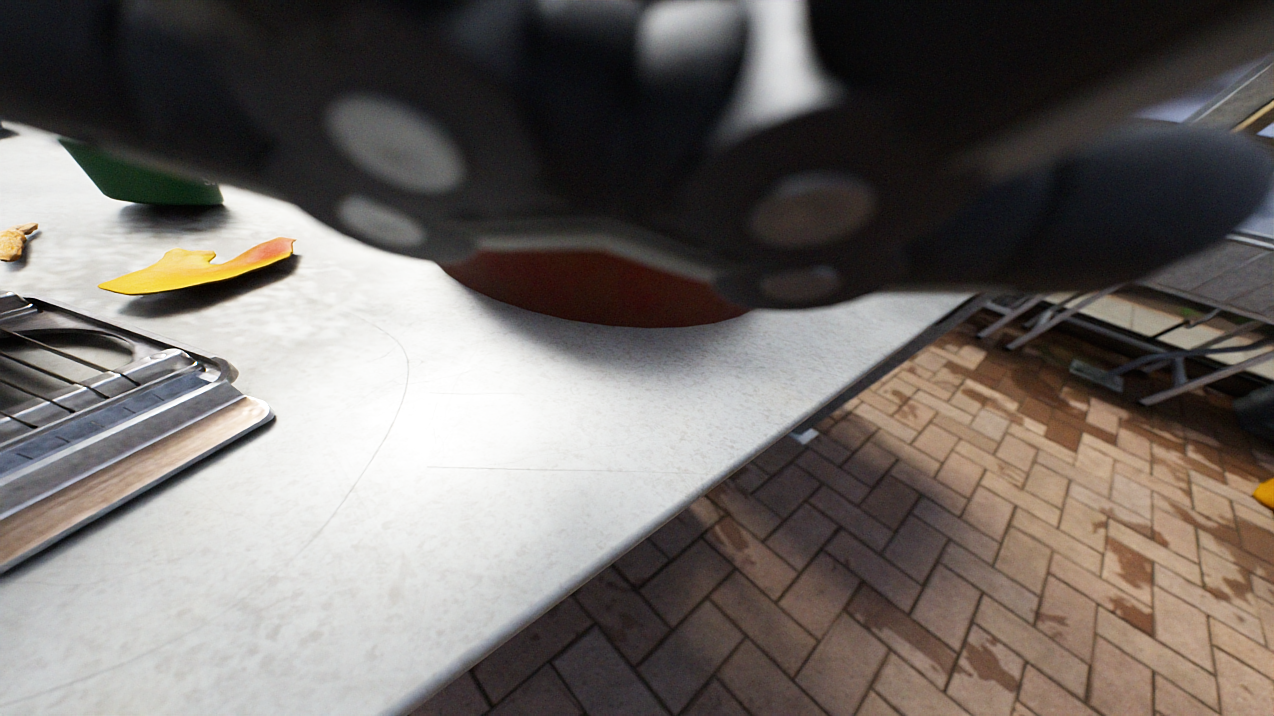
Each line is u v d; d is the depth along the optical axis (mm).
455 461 118
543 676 667
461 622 86
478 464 118
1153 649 867
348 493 105
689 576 838
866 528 1003
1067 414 1584
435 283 198
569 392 150
